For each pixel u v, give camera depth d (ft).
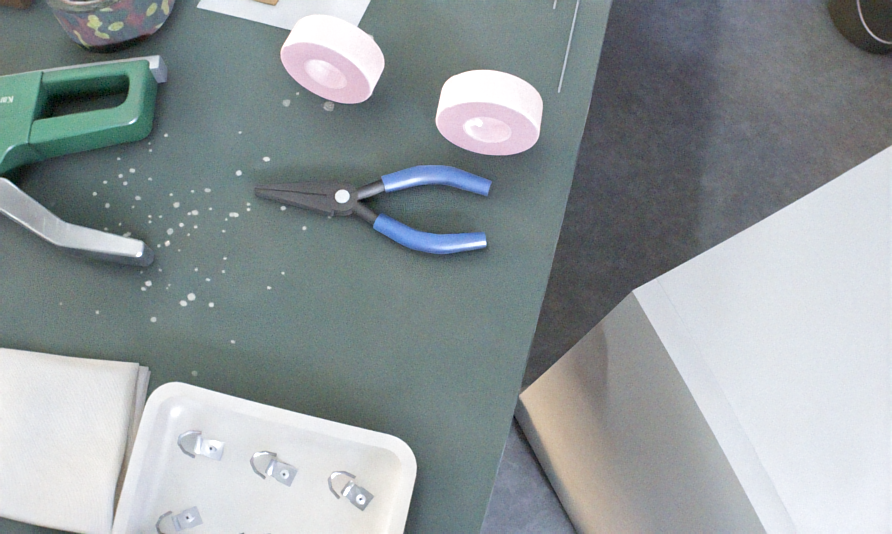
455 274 1.467
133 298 1.418
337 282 1.450
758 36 5.251
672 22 5.240
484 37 1.682
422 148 1.567
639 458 2.314
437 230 1.499
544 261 1.485
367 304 1.437
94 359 1.368
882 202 1.942
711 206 4.685
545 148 1.580
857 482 1.642
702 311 1.796
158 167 1.526
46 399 1.307
